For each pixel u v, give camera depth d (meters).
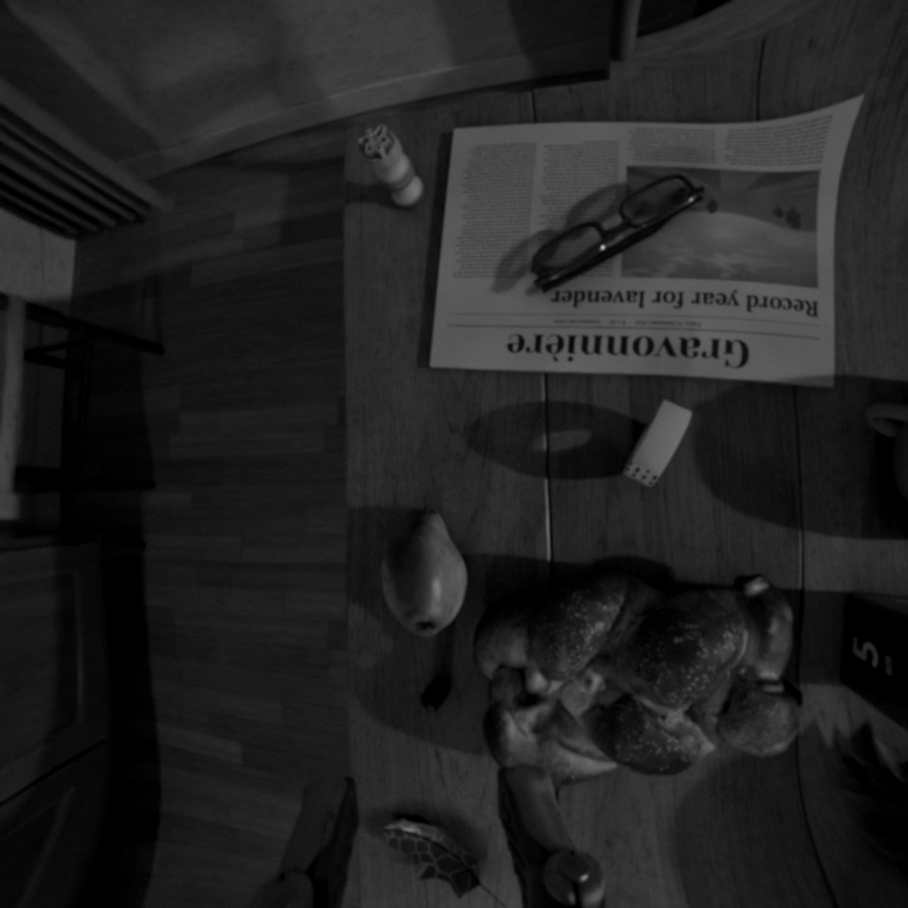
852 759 0.309
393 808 0.388
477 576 0.380
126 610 1.400
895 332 0.314
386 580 0.329
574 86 0.379
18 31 1.125
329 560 1.237
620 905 0.340
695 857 0.329
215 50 1.059
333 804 0.112
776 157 0.332
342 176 1.283
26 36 1.128
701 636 0.278
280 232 1.322
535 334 0.372
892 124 0.323
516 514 0.375
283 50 1.056
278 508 1.281
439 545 0.335
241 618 1.293
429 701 0.353
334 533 1.237
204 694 1.315
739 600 0.297
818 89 0.334
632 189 0.359
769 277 0.332
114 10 1.033
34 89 1.226
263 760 1.260
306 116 1.274
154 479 1.389
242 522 1.306
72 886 1.121
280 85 1.158
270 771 1.254
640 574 0.351
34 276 1.436
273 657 1.264
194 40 1.045
